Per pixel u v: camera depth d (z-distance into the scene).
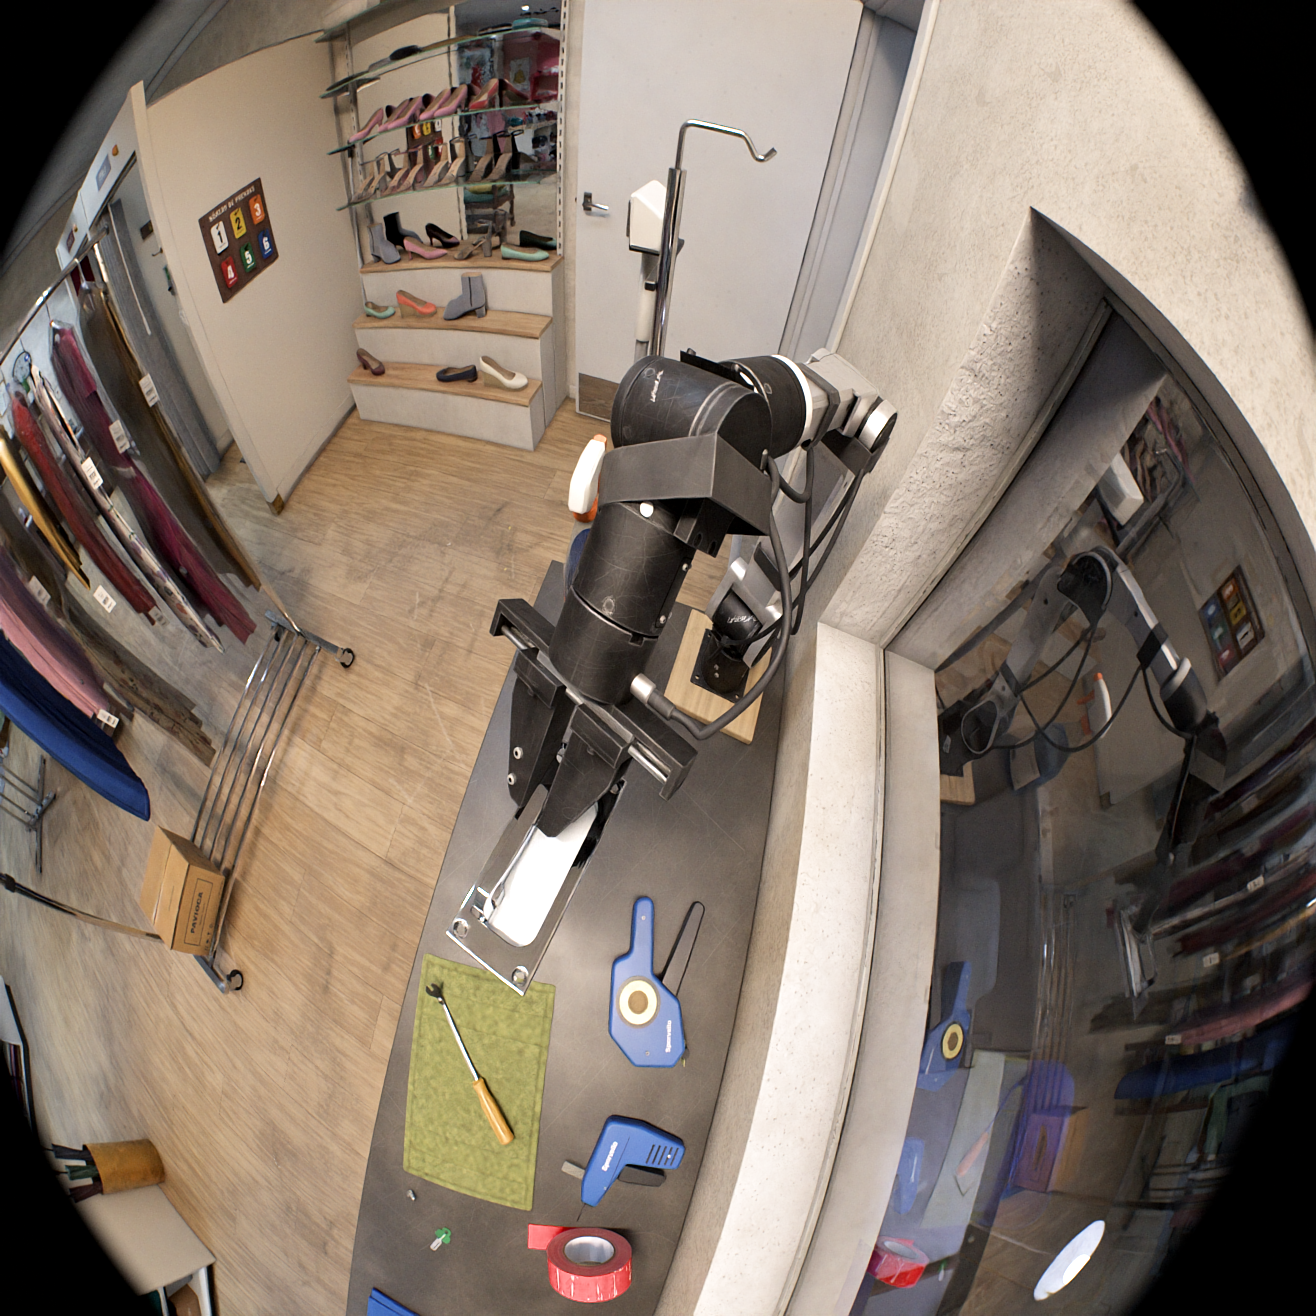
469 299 1.774
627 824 0.603
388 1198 0.321
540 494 2.062
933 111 0.286
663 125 1.130
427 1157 0.365
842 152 1.019
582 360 2.085
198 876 0.884
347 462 2.083
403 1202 0.324
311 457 2.043
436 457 2.127
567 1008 0.491
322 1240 0.596
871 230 0.545
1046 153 0.119
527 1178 0.377
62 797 0.869
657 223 0.473
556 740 0.280
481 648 1.691
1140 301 0.090
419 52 0.875
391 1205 0.316
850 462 0.352
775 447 0.237
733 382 0.190
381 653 1.631
